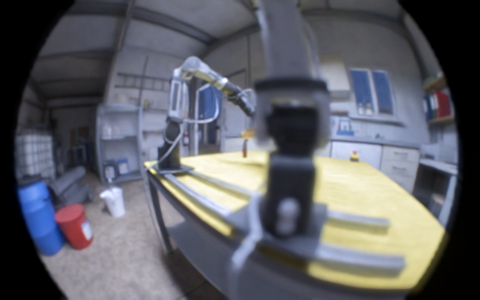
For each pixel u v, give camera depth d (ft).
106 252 1.487
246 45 7.167
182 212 0.948
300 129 0.418
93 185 4.777
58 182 1.373
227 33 7.714
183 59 10.687
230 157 2.909
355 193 0.782
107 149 6.744
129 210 3.656
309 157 0.420
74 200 1.915
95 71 6.369
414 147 1.307
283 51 0.368
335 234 0.419
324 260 0.279
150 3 3.092
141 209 3.945
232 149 6.306
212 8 4.742
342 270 0.217
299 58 0.357
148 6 3.289
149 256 1.990
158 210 2.121
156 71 8.914
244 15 5.399
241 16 5.529
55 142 5.372
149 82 8.687
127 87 7.151
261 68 6.749
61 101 5.235
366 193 0.731
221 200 0.870
